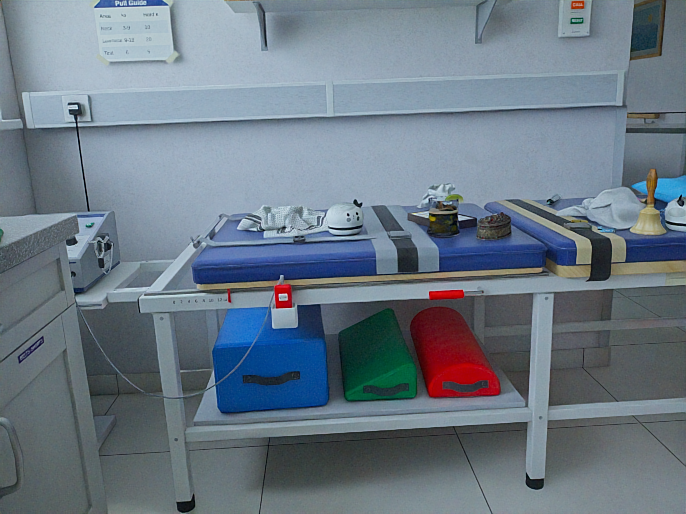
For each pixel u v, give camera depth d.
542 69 1.991
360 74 1.966
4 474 0.901
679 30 3.793
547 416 1.511
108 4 1.857
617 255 1.389
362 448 1.779
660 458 1.672
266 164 2.023
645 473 1.608
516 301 2.189
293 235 1.567
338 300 1.407
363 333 1.877
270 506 1.534
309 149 2.017
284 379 1.509
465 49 1.963
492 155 2.053
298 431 1.495
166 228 2.059
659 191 1.801
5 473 0.904
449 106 1.941
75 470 1.169
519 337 2.225
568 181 2.089
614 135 2.057
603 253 1.384
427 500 1.533
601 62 1.995
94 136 1.972
